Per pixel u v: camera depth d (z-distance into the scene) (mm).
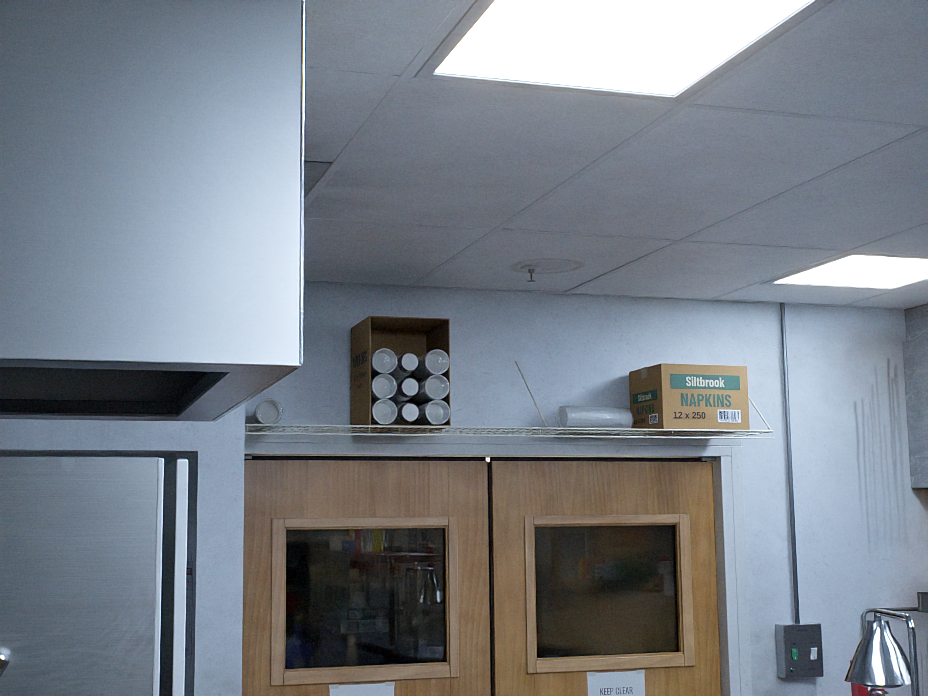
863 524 5259
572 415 4720
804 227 3938
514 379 4895
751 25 2340
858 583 5215
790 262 4462
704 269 4565
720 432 4910
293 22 1867
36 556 1604
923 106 2802
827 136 3012
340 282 4722
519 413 4883
